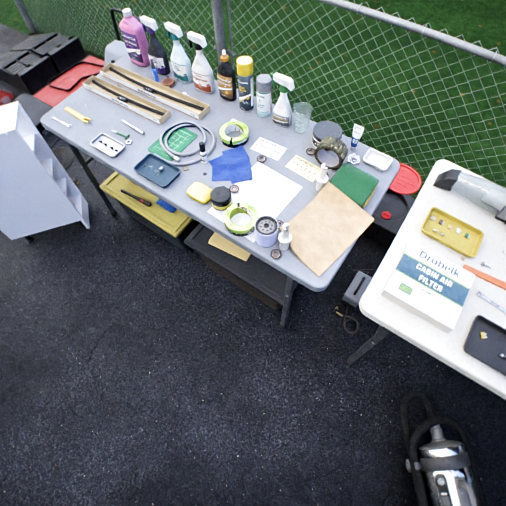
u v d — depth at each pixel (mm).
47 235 2121
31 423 1595
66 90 2632
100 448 1542
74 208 1947
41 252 2063
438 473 1257
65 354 1761
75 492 1451
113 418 1607
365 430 1554
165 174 1361
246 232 1202
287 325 1811
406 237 1199
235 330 1806
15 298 1920
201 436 1565
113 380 1695
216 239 1710
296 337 1779
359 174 1278
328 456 1507
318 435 1552
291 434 1559
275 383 1673
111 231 2120
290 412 1606
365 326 1794
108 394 1662
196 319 1840
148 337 1799
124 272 1984
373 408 1599
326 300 1870
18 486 1460
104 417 1610
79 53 2939
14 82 2794
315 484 1454
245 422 1590
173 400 1645
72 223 2158
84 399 1651
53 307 1889
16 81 2745
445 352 1005
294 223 1232
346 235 1206
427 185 1307
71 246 2077
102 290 1933
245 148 1419
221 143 1437
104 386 1681
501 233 1196
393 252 1173
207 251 1679
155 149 1429
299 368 1704
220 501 1432
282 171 1355
